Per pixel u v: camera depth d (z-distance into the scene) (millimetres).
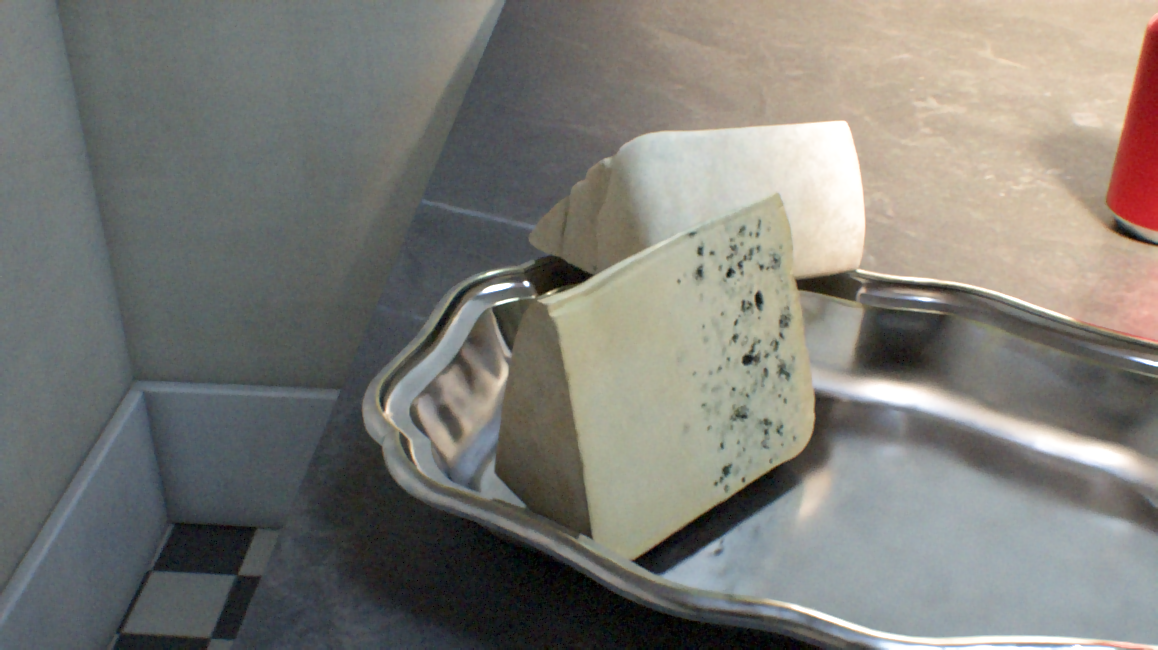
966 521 511
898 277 581
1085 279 672
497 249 702
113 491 1440
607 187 537
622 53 953
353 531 509
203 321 1486
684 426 485
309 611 472
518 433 477
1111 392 538
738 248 488
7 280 1226
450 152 808
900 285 580
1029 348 553
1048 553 495
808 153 553
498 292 585
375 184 1379
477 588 482
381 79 1318
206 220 1418
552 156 802
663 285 464
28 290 1268
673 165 519
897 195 755
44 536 1299
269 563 493
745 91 890
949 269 681
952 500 522
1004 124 841
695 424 489
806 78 910
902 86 897
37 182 1278
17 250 1243
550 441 463
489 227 723
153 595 1517
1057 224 724
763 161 541
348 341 1485
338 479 536
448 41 1292
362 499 525
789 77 912
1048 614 468
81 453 1402
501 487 530
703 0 1055
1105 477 533
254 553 1577
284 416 1522
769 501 522
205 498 1596
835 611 469
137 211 1419
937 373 574
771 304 506
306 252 1429
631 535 477
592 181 543
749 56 947
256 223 1415
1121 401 537
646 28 998
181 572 1552
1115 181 708
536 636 461
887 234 715
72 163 1353
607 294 449
